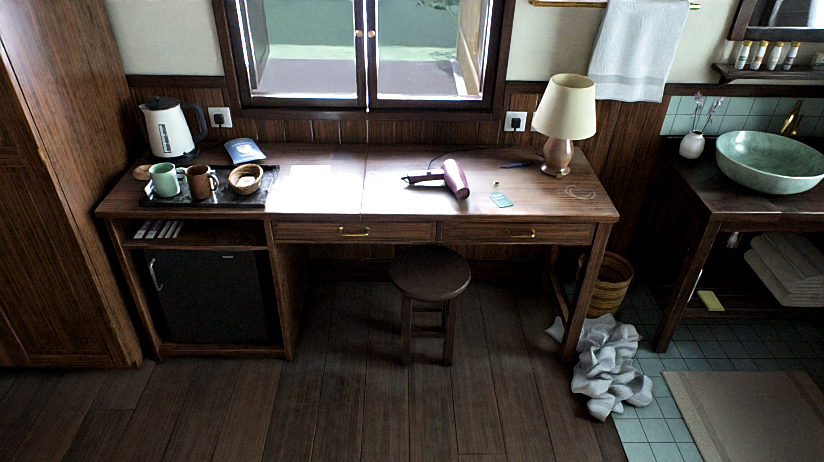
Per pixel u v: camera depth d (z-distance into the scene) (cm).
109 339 202.6
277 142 224.6
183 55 203.6
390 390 215.6
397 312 251.5
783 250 233.7
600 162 232.8
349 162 210.2
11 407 205.3
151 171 183.1
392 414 206.6
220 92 211.8
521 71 209.5
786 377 224.3
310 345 233.9
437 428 202.1
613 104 217.6
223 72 207.7
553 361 229.7
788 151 212.2
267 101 215.6
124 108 205.0
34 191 165.9
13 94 147.4
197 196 183.6
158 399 209.7
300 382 217.8
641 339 240.8
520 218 183.9
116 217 180.7
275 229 187.6
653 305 258.9
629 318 251.4
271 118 216.5
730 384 220.7
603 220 185.0
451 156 216.2
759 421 206.6
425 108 219.6
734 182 208.4
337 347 233.3
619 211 247.7
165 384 215.5
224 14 194.6
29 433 196.5
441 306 232.4
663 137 226.4
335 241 191.1
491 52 205.9
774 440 200.1
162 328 225.0
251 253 196.1
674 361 230.8
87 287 187.6
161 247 191.2
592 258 197.1
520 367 226.7
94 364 210.5
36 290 188.4
